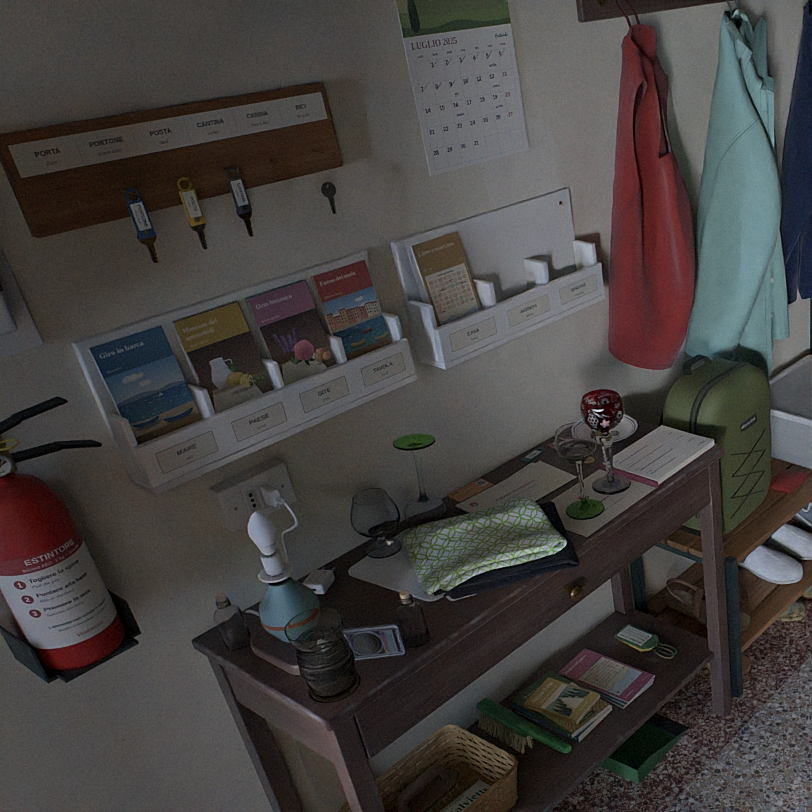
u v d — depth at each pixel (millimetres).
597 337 2225
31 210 1239
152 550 1508
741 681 2561
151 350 1403
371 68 1585
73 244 1303
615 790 2314
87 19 1245
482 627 1659
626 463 2039
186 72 1359
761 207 2302
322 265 1599
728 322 2421
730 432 2263
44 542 1261
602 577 1904
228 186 1434
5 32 1180
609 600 2553
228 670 1607
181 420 1453
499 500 1940
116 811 1579
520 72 1836
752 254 2351
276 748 1750
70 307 1321
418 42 1635
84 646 1341
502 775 2039
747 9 2342
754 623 2591
